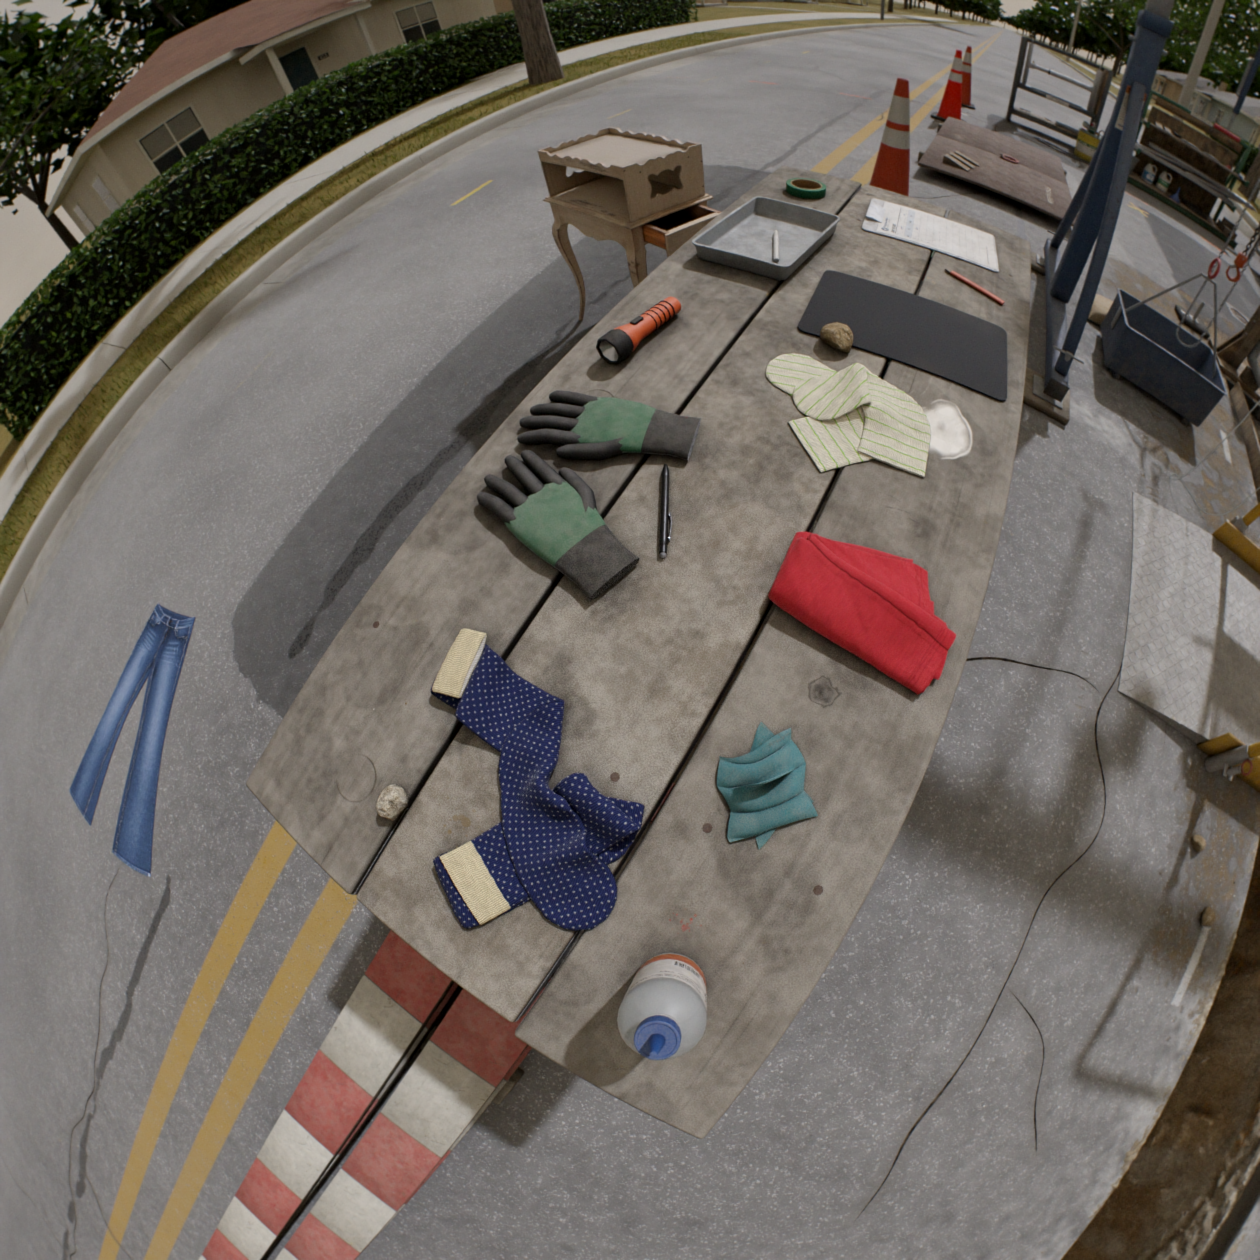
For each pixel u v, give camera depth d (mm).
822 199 940
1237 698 986
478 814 538
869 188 962
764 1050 407
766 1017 420
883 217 883
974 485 601
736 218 883
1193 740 1036
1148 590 1233
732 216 870
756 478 646
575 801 505
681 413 706
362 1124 914
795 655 555
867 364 703
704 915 470
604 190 1439
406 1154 837
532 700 573
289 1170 801
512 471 681
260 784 584
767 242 861
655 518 643
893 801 482
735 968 445
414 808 549
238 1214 704
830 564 546
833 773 503
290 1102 900
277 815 565
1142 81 518
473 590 641
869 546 589
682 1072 408
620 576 614
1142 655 1167
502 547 658
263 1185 769
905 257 817
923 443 630
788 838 486
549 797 504
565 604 616
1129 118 655
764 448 663
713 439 679
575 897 488
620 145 1279
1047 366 1505
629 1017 331
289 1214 727
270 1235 678
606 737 551
